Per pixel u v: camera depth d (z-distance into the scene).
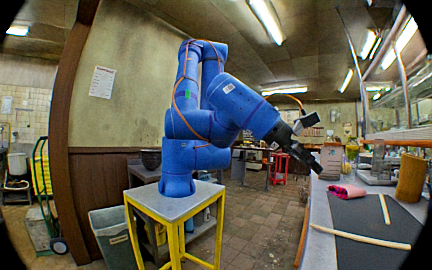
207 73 0.720
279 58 1.933
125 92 1.030
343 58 1.458
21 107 0.999
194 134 0.420
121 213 0.939
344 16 0.774
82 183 0.748
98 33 0.758
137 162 1.119
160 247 0.941
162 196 0.606
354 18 0.731
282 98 4.095
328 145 0.478
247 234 1.394
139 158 1.150
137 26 1.020
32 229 0.421
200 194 0.671
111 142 0.953
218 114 0.398
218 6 1.065
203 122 0.415
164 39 1.280
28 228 0.392
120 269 0.641
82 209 0.716
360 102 2.788
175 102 0.447
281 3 0.912
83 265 0.569
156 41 1.209
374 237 0.109
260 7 0.951
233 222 1.669
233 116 0.353
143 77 1.150
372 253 0.083
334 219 0.204
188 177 0.666
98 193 0.840
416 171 0.130
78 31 0.607
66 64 0.599
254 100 0.325
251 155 4.600
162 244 0.984
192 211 0.530
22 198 0.768
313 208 0.275
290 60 1.927
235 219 1.745
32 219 0.457
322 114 3.586
